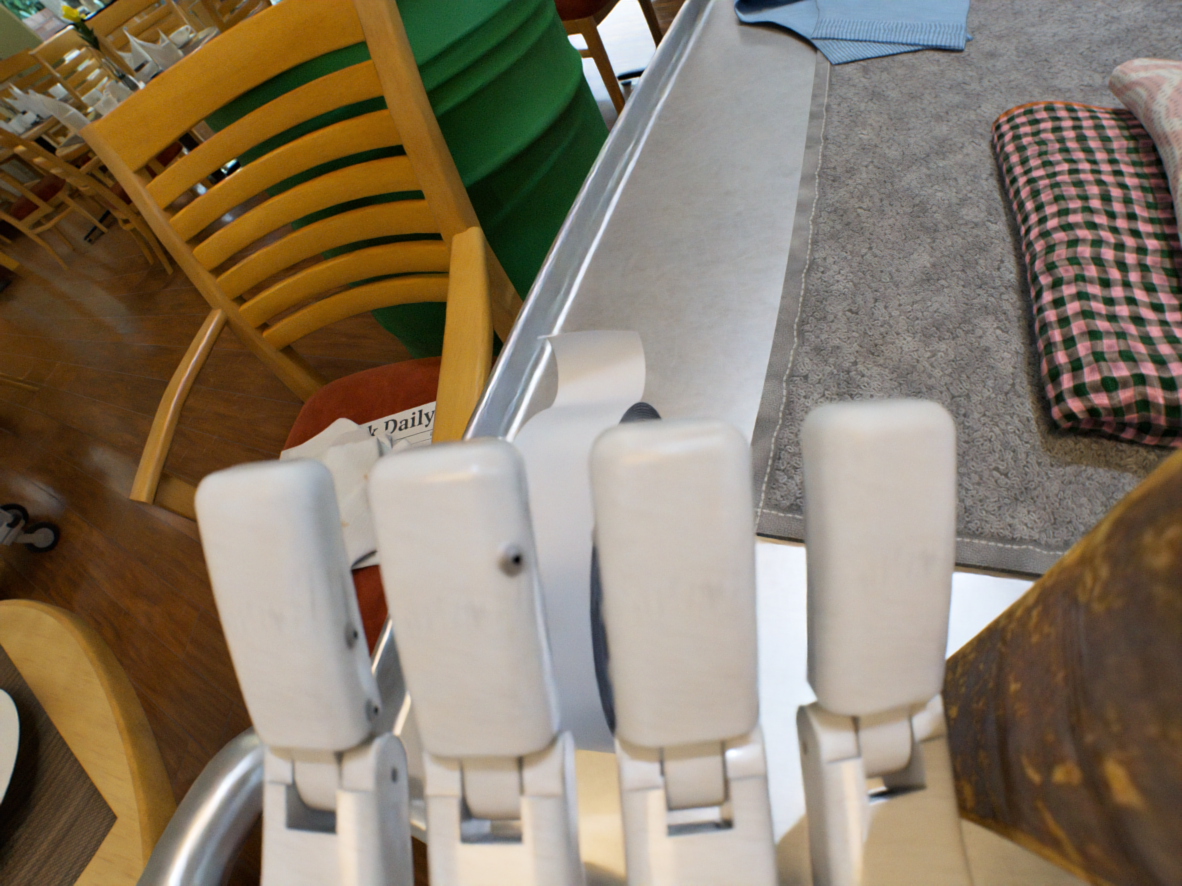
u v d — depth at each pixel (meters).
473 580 0.052
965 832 0.134
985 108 0.251
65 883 0.349
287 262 0.738
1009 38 0.272
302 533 0.053
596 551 0.120
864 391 0.205
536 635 0.055
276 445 1.589
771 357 0.223
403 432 0.759
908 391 0.199
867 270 0.228
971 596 0.165
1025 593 0.050
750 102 0.310
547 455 0.133
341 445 0.692
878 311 0.218
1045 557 0.158
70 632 0.483
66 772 0.398
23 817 0.390
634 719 0.054
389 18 0.456
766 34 0.345
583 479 0.126
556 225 0.957
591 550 0.117
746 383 0.227
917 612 0.051
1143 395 0.142
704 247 0.266
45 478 2.145
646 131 0.321
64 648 0.475
